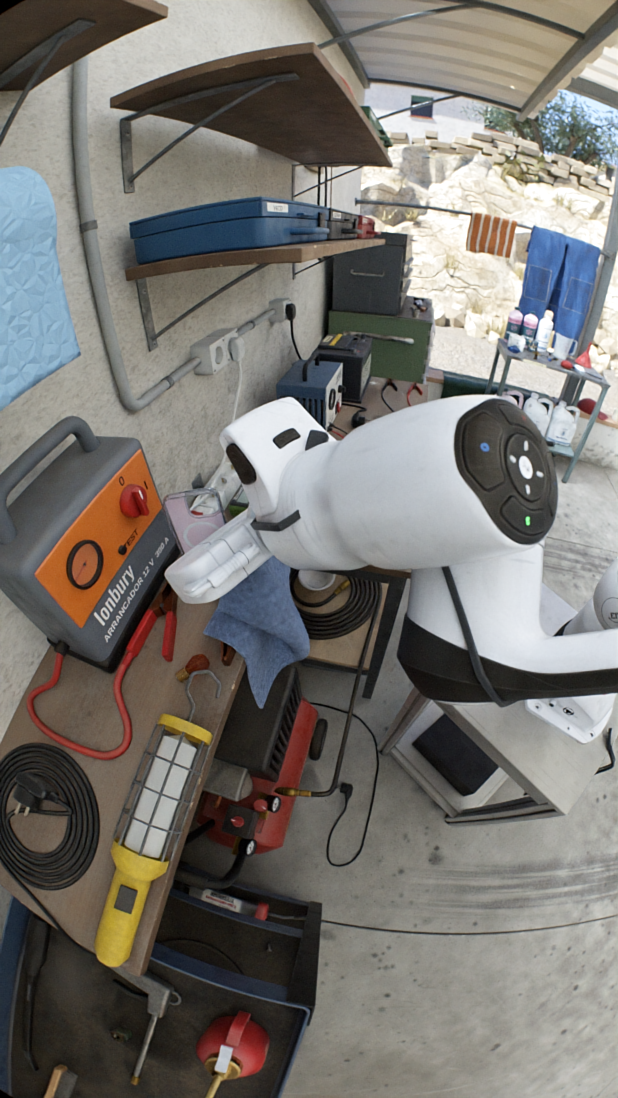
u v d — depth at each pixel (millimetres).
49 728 357
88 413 445
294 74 185
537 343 1812
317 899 833
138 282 441
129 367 502
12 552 277
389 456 159
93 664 410
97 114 179
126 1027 147
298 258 354
